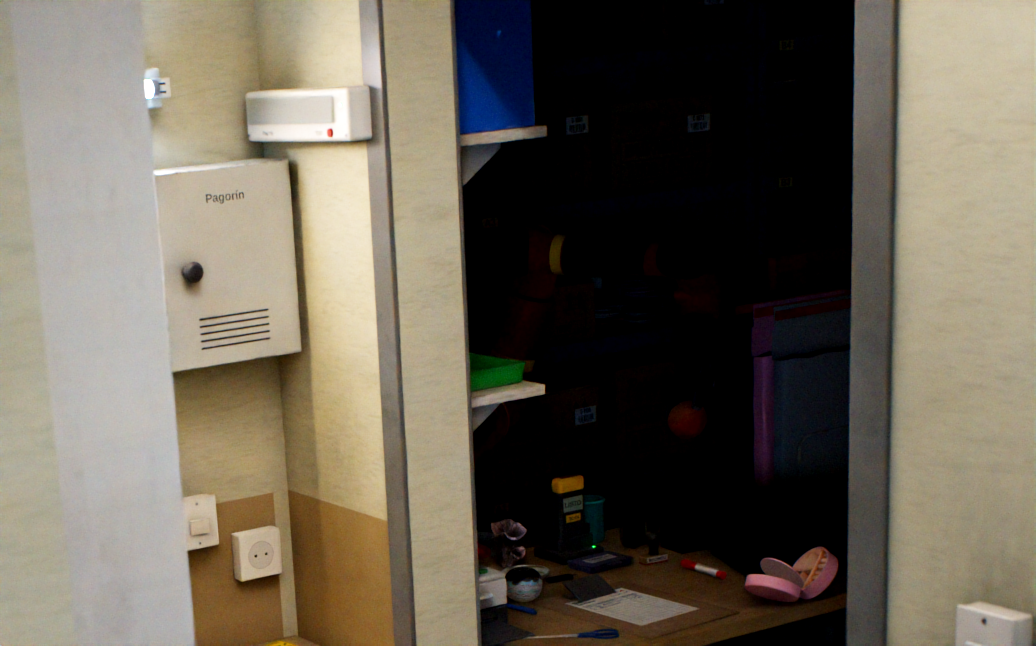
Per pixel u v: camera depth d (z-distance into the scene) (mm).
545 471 5294
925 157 2028
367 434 3156
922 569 2145
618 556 3970
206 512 3336
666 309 5461
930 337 2070
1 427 1395
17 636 1437
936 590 2133
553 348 5162
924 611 2155
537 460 5272
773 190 5393
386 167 2932
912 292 2079
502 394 3195
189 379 3303
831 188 6103
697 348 4133
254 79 3238
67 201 1381
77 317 1404
